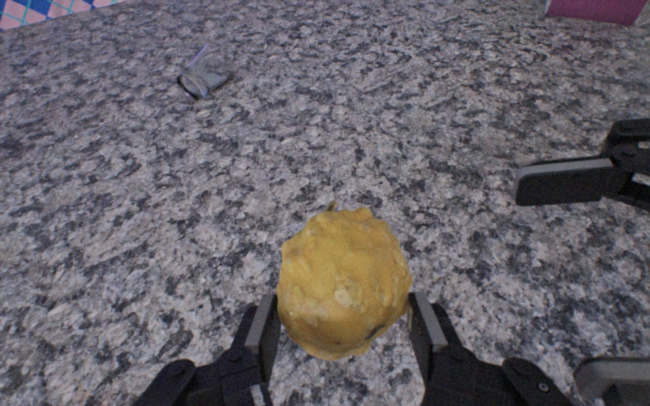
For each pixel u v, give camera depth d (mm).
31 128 408
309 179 341
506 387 110
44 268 290
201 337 250
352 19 550
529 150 354
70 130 403
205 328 253
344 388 226
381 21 542
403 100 414
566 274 269
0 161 375
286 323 143
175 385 111
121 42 532
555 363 230
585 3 504
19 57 516
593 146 354
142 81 462
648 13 524
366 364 234
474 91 419
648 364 106
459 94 417
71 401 227
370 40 506
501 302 257
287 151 367
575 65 446
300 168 351
